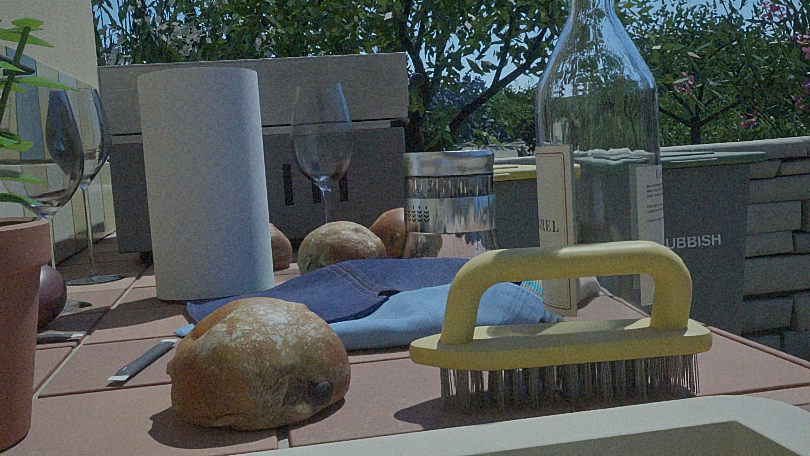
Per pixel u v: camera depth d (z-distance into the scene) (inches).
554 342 17.65
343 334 23.81
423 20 230.18
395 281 29.48
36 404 20.77
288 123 48.22
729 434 15.15
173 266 33.82
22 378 17.70
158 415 19.21
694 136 831.27
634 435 14.82
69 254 54.02
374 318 25.80
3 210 40.38
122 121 46.60
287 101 48.10
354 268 31.53
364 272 31.02
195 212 33.42
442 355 17.78
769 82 801.67
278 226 48.61
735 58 766.73
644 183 19.89
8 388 17.27
